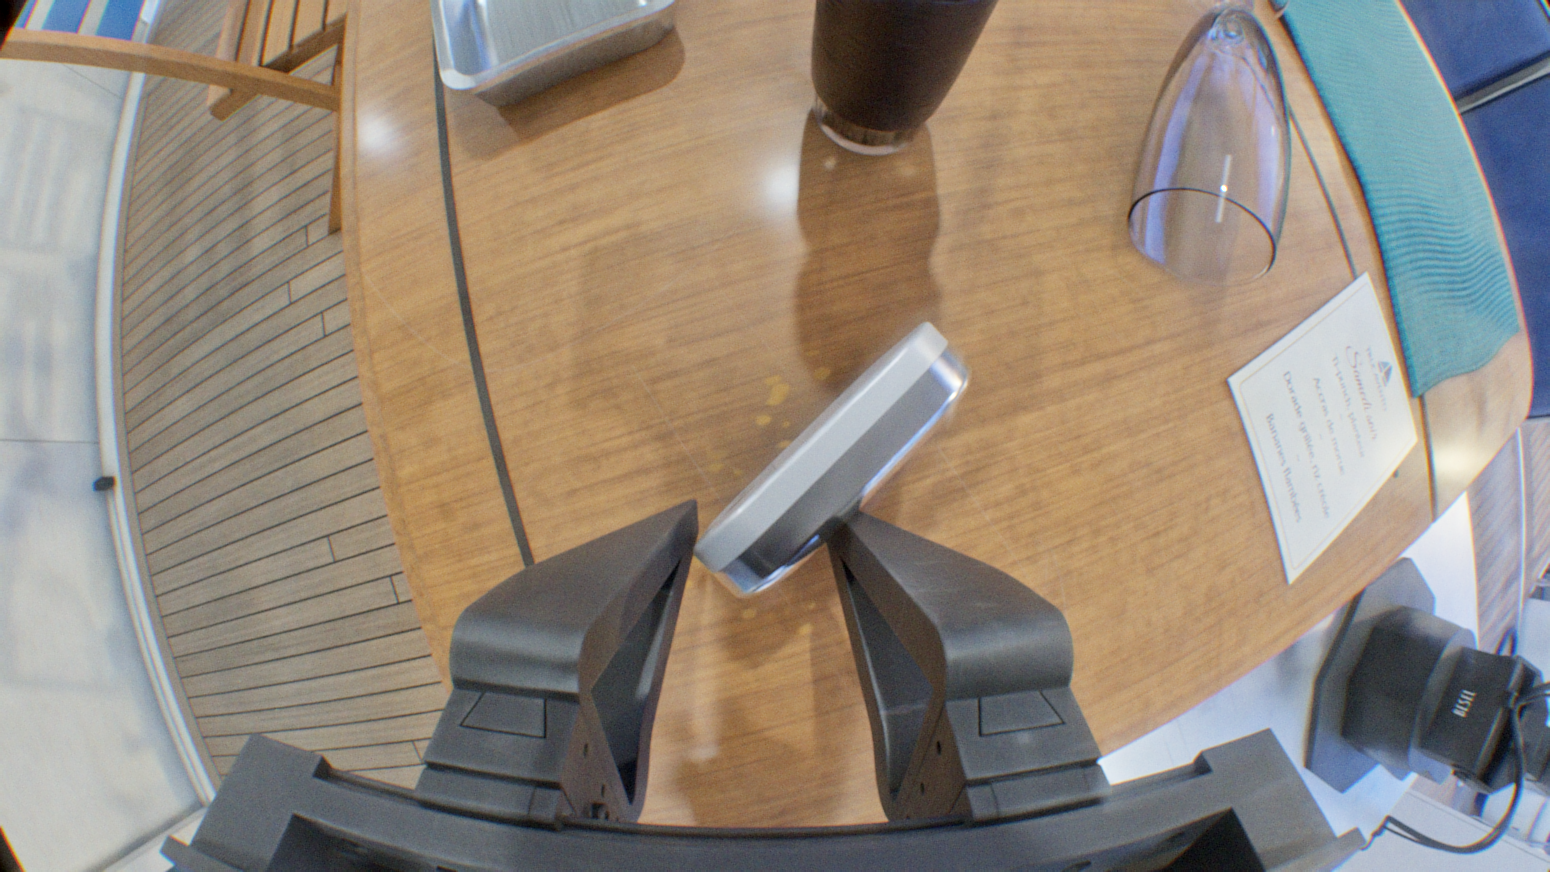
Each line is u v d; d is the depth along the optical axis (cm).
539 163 19.0
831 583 19.0
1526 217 32.4
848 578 12.4
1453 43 33.0
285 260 90.2
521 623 6.9
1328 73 20.5
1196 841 5.4
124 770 64.9
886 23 11.9
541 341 18.9
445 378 18.7
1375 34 21.5
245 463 88.8
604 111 19.1
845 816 18.8
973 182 19.6
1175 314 19.8
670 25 18.3
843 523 11.9
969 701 6.9
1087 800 5.5
